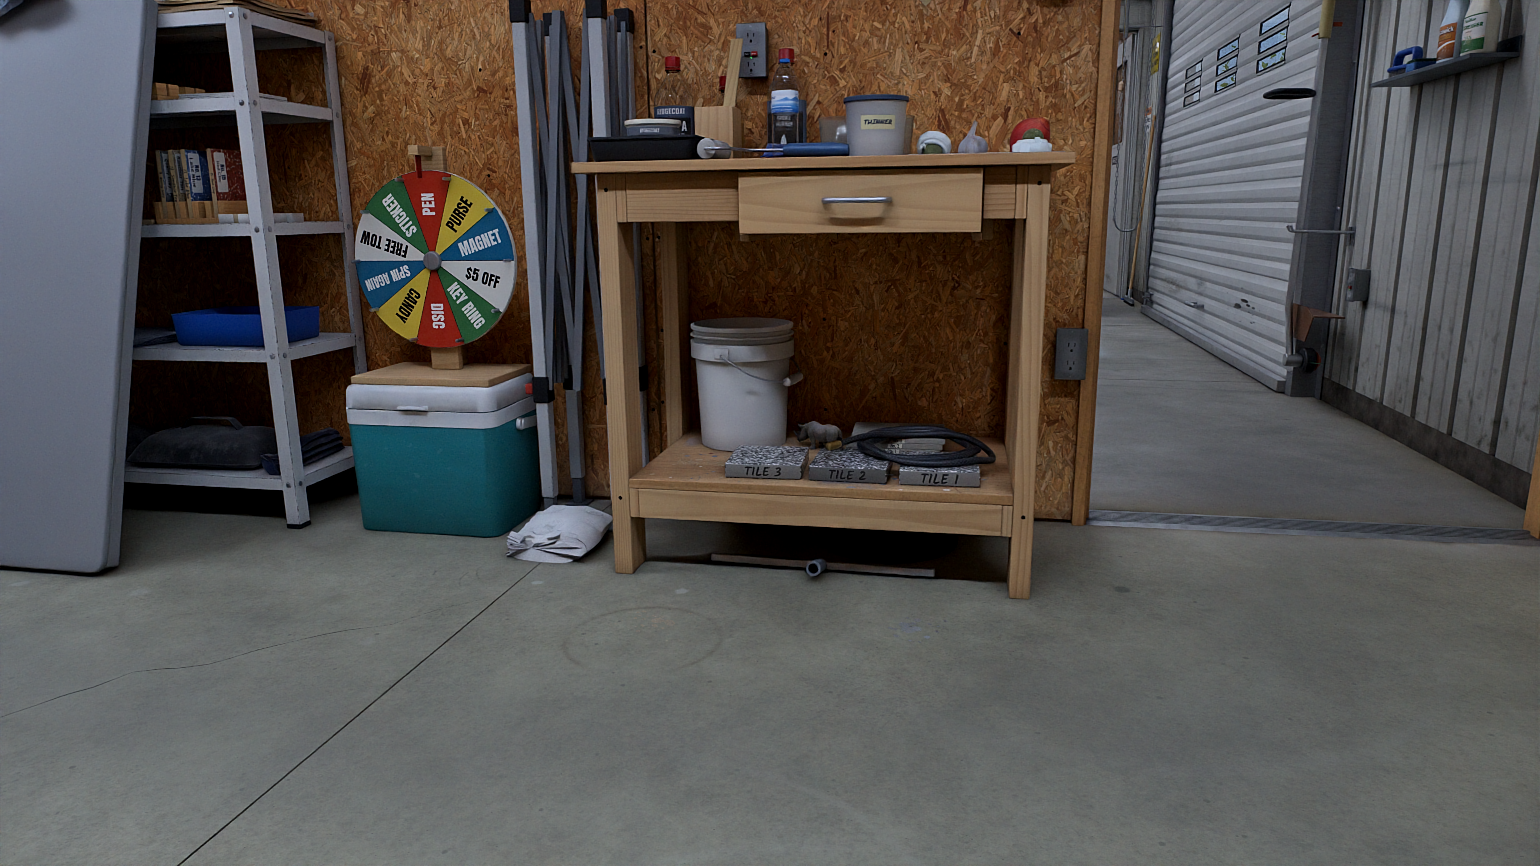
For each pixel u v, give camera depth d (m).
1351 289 3.208
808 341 2.235
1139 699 1.416
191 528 2.245
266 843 1.109
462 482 2.138
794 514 1.836
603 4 1.956
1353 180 3.356
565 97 2.020
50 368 1.977
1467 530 2.114
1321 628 1.643
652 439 2.365
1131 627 1.659
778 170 1.737
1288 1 3.927
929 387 2.204
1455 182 2.631
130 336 1.981
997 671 1.508
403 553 2.066
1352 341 3.311
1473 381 2.510
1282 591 1.804
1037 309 1.665
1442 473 2.582
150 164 2.472
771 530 2.189
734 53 2.018
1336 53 3.367
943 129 2.075
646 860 1.076
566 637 1.648
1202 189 5.210
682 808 1.170
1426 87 2.813
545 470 2.203
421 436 2.130
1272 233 3.980
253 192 2.066
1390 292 3.020
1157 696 1.423
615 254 1.792
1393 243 3.008
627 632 1.665
